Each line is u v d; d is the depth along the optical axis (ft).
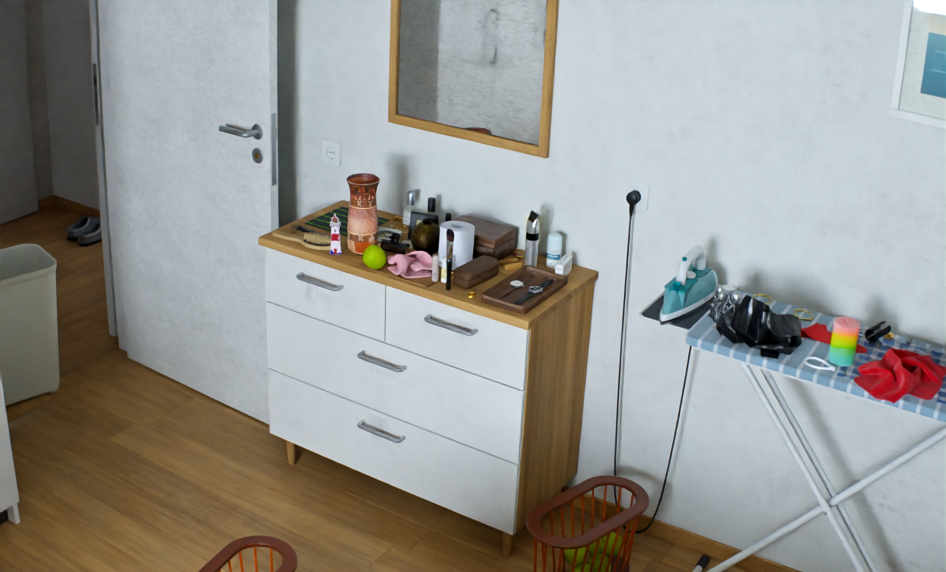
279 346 12.156
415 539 11.701
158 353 14.469
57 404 13.715
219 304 13.474
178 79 12.806
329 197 13.062
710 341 9.432
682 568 11.429
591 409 11.941
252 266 12.944
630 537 11.049
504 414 10.755
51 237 18.694
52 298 13.528
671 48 10.299
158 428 13.379
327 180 13.004
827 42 9.491
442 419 11.194
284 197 13.447
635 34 10.452
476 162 11.828
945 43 8.904
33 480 12.164
